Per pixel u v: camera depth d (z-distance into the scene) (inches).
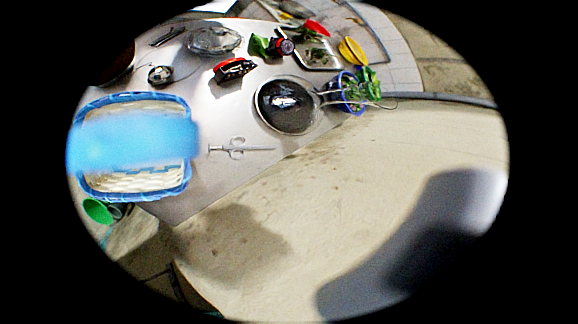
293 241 5.76
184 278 2.87
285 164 14.26
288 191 10.06
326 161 12.26
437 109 14.77
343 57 16.70
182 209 8.32
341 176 9.65
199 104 7.54
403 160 8.38
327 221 6.44
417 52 12.32
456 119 9.12
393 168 8.16
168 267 3.47
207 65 6.35
